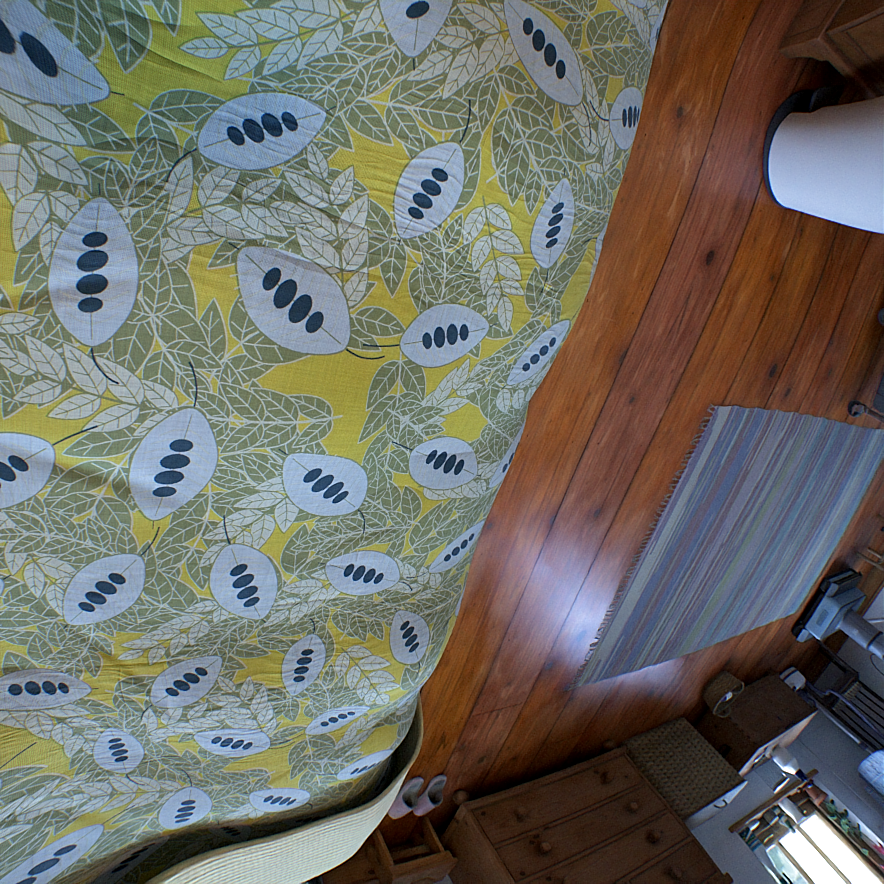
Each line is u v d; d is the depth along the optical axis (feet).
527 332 1.484
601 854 7.236
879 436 9.359
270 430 1.191
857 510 10.570
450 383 1.421
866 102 4.224
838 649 14.397
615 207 4.348
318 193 1.019
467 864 7.401
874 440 9.288
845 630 11.265
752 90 4.396
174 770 1.586
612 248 4.525
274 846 1.979
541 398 4.954
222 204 0.945
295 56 0.865
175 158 0.868
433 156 1.075
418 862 7.161
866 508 10.888
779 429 7.157
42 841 1.457
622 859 7.214
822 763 12.189
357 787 2.239
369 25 0.881
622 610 7.443
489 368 1.476
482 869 7.089
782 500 8.224
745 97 4.399
